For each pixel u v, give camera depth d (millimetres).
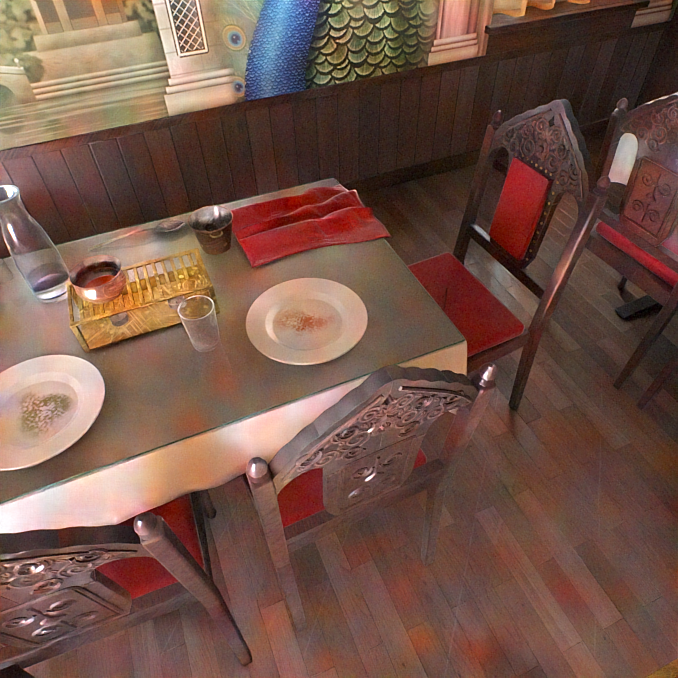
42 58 1901
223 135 2367
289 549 1186
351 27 2264
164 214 2514
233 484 1722
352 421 734
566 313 2223
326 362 1098
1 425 994
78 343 1151
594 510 1633
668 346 2084
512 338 1561
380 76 2465
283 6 2101
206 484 1081
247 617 1448
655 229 1589
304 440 744
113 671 1365
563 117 1278
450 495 1678
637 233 1661
